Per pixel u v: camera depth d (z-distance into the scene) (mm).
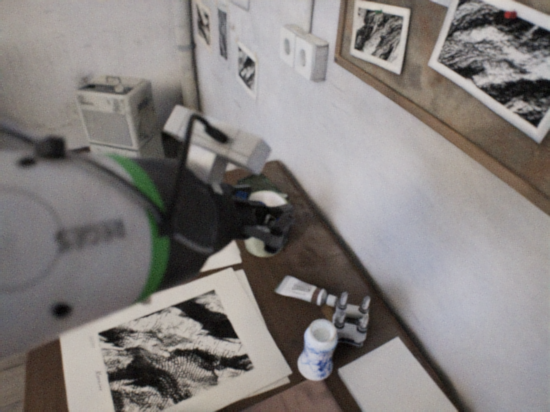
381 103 667
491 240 506
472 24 426
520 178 421
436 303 652
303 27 862
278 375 642
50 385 599
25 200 145
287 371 648
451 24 456
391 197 711
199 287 782
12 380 1166
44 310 150
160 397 598
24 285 138
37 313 147
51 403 576
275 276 819
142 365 640
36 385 597
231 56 1463
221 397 605
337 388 630
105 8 1797
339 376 647
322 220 967
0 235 131
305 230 935
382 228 765
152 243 205
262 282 805
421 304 696
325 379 642
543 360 460
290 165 1157
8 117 1910
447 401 604
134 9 1861
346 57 708
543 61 359
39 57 1801
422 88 543
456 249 577
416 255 678
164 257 216
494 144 449
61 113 2029
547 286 434
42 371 617
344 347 693
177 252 229
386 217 742
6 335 138
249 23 1188
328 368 634
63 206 160
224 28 1448
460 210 550
